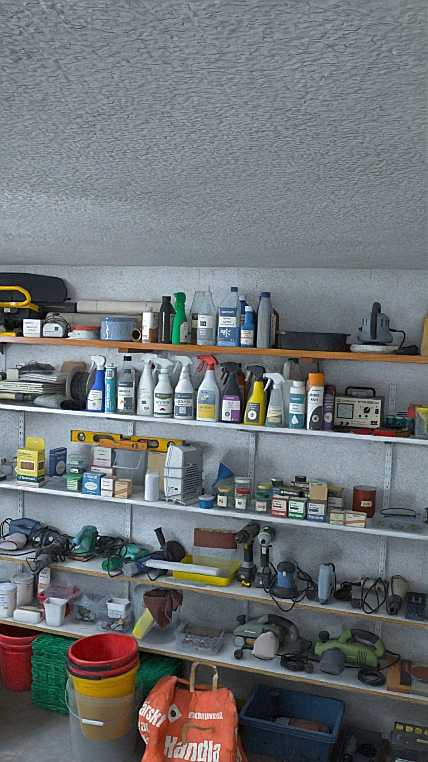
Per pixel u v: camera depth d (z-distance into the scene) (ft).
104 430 11.557
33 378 10.886
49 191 4.910
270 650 9.914
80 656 10.075
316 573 10.609
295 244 7.477
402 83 2.501
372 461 10.241
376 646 10.006
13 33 2.188
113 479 10.583
